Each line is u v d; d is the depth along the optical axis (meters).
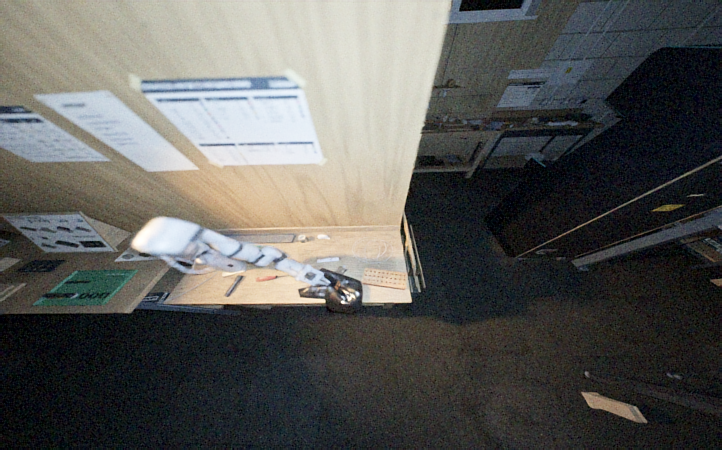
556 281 1.678
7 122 0.548
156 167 0.706
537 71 2.032
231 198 0.881
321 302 0.857
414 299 1.607
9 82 0.459
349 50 0.408
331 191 0.837
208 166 0.703
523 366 1.259
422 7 0.353
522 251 1.658
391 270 0.962
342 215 1.021
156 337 1.466
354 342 1.394
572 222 1.231
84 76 0.448
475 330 1.423
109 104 0.504
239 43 0.397
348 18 0.365
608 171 1.034
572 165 1.218
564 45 1.885
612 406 1.025
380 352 1.344
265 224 1.109
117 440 1.085
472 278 1.727
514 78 2.116
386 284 0.861
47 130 0.571
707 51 0.719
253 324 1.509
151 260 1.019
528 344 1.347
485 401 1.146
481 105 2.398
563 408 1.113
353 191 0.838
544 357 1.290
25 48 0.403
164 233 0.416
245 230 1.146
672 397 0.857
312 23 0.371
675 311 1.468
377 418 1.111
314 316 1.537
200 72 0.442
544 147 2.942
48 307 0.850
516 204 1.708
